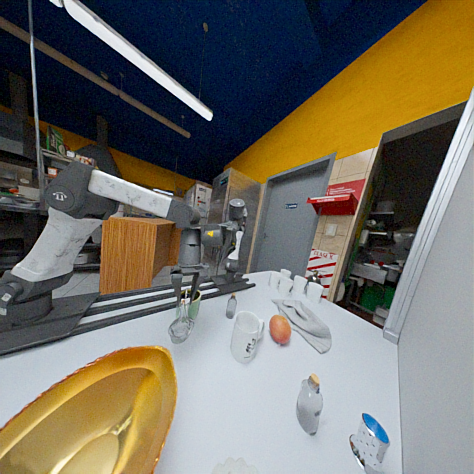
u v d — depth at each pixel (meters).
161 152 4.492
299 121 1.597
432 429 0.174
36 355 0.281
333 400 0.286
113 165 3.492
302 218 1.586
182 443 0.202
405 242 2.468
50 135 1.371
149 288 0.537
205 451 0.198
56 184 0.257
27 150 2.560
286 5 1.204
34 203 1.398
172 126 2.764
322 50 1.439
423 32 0.876
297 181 1.694
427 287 0.362
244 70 1.866
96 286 1.519
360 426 0.223
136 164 4.173
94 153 3.318
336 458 0.214
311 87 1.505
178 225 0.290
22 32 1.717
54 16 1.739
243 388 0.276
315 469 0.201
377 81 1.034
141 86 2.400
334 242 1.156
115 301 0.459
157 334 0.361
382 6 1.061
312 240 1.318
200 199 3.281
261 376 0.303
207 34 1.602
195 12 1.463
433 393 0.194
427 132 1.686
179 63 1.937
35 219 1.408
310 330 0.449
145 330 0.367
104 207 0.316
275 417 0.244
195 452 0.196
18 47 2.206
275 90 2.025
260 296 0.649
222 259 0.375
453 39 0.782
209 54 1.772
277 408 0.256
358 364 0.381
